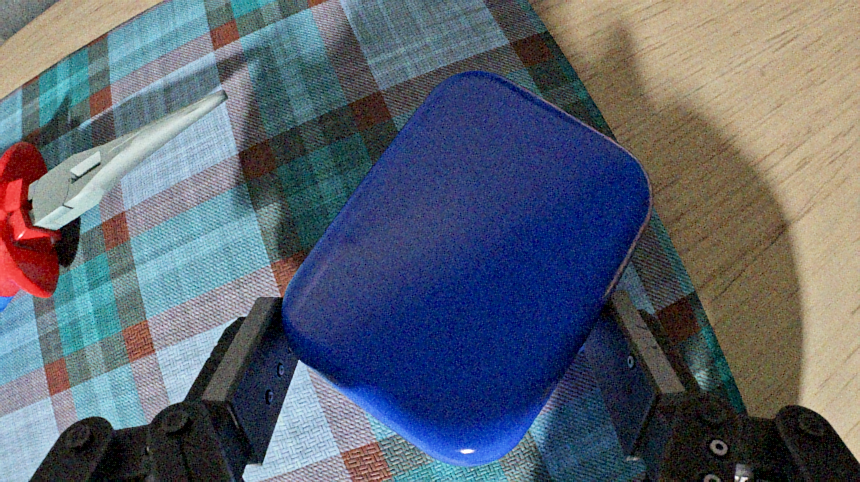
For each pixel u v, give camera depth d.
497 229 0.096
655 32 0.150
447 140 0.102
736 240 0.129
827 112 0.139
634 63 0.146
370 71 0.148
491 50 0.148
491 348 0.090
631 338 0.086
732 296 0.125
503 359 0.089
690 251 0.129
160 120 0.124
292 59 0.152
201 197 0.140
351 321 0.093
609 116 0.142
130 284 0.134
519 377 0.089
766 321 0.122
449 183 0.099
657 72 0.145
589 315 0.092
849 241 0.126
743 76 0.144
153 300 0.132
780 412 0.063
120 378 0.126
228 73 0.152
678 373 0.080
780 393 0.116
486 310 0.092
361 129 0.143
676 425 0.064
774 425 0.061
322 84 0.148
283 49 0.153
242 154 0.143
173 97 0.151
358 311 0.093
